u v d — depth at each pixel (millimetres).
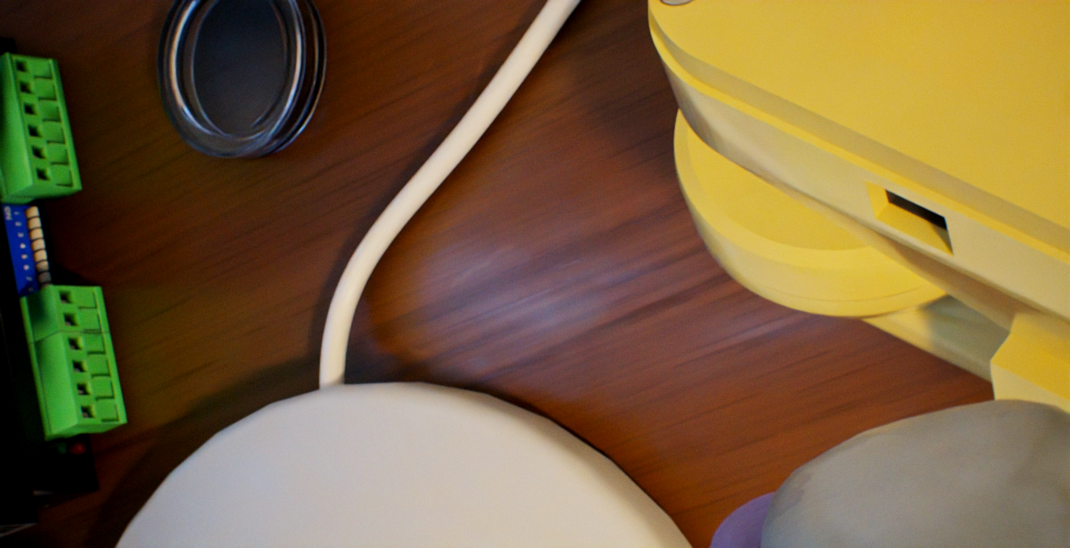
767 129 253
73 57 509
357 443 433
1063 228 228
